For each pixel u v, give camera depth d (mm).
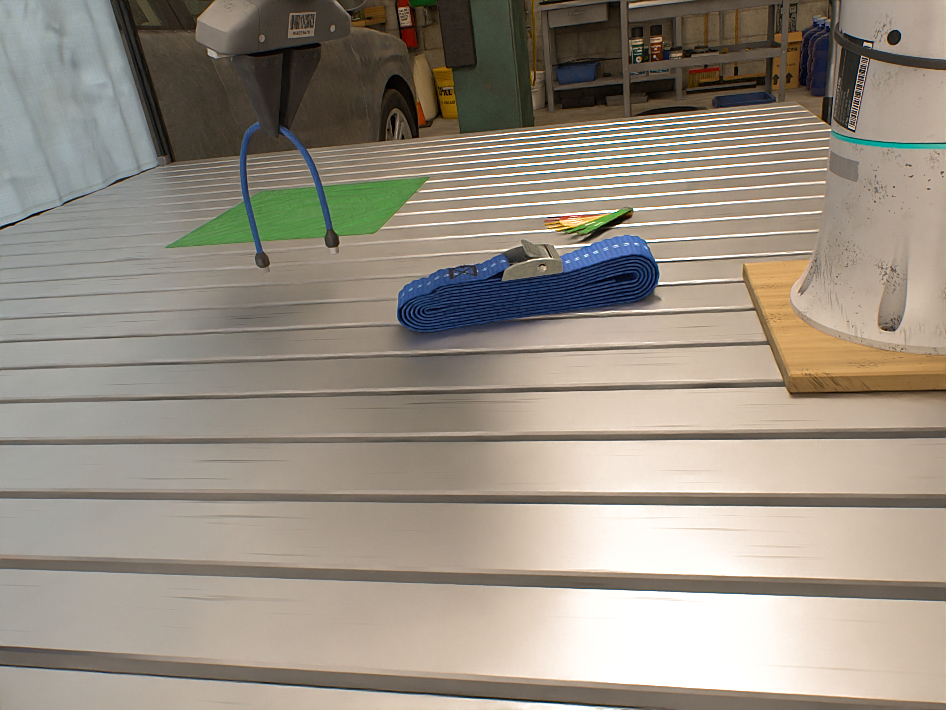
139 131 1550
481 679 290
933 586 304
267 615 334
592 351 533
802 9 6097
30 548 402
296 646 315
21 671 322
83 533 409
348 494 415
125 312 748
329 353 588
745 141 1096
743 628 295
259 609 338
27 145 1255
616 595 319
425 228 884
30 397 584
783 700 266
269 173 1350
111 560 386
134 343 660
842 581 311
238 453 466
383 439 467
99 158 1428
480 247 789
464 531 370
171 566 379
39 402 584
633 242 605
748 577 319
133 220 1127
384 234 882
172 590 357
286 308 693
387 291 701
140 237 1022
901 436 404
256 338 635
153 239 1002
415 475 420
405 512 390
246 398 546
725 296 592
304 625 326
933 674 266
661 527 355
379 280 733
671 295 608
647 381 484
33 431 529
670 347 533
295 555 369
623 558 339
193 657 317
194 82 1916
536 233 820
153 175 1489
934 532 329
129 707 297
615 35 6456
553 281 592
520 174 1091
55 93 1319
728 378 474
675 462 400
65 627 343
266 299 723
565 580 337
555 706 273
